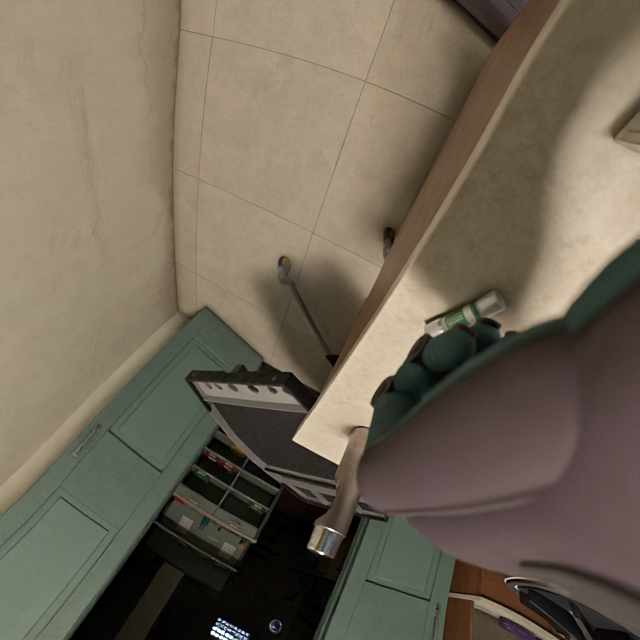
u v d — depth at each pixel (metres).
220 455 3.235
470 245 0.159
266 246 1.394
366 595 1.168
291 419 0.772
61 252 0.970
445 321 0.185
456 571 1.315
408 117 0.839
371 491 0.062
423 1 0.621
